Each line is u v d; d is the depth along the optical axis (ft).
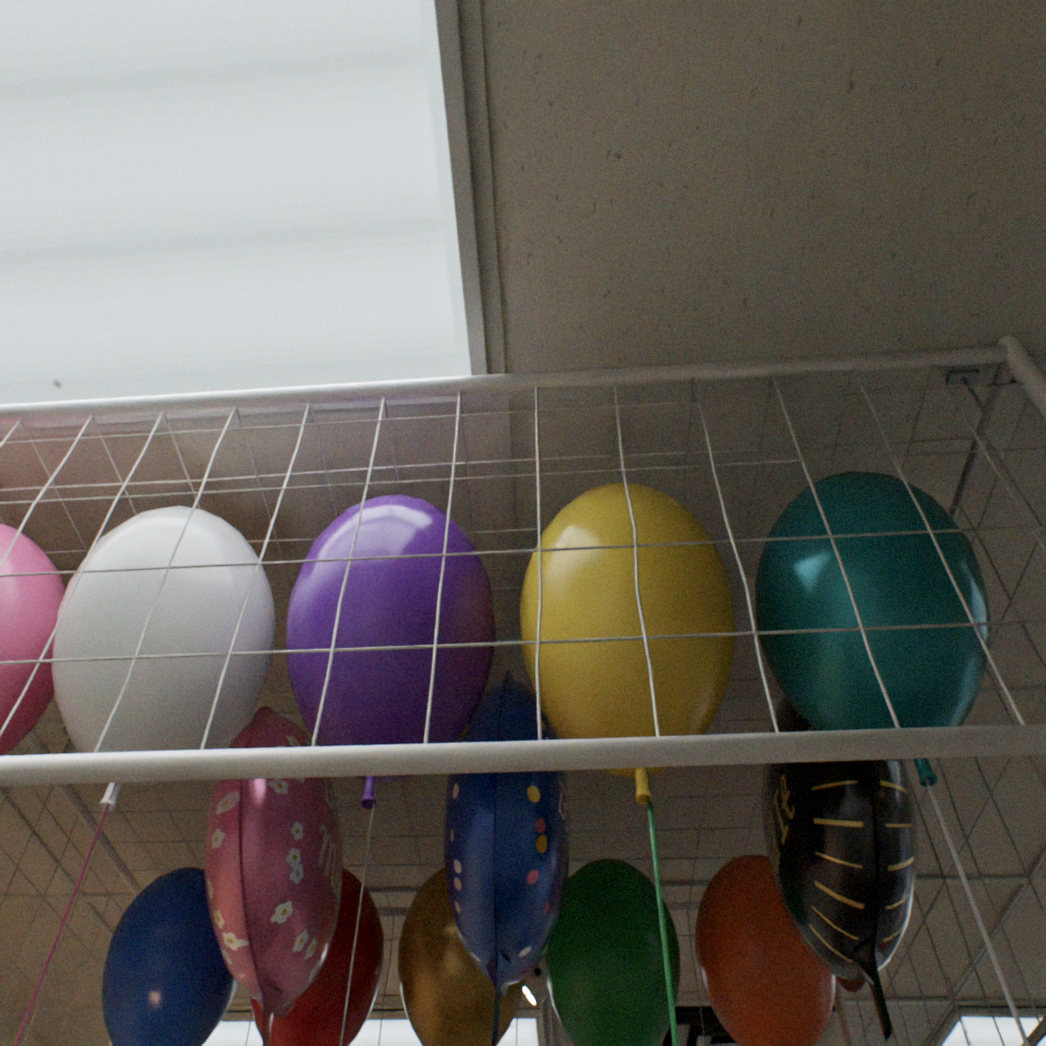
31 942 6.988
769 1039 4.429
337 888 4.021
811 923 3.456
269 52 2.712
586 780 5.359
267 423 3.694
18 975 7.397
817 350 3.417
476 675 2.967
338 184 2.973
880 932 3.252
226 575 3.080
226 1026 7.895
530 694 3.872
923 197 3.024
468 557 3.078
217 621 2.980
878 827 3.225
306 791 3.856
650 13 2.679
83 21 2.669
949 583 2.676
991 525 3.971
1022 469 3.764
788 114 2.859
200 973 4.794
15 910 6.635
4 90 2.803
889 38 2.711
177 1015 4.684
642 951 4.551
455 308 3.264
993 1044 7.738
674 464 3.786
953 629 2.638
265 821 3.591
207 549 3.085
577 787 5.411
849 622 2.707
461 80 2.730
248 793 3.630
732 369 3.085
